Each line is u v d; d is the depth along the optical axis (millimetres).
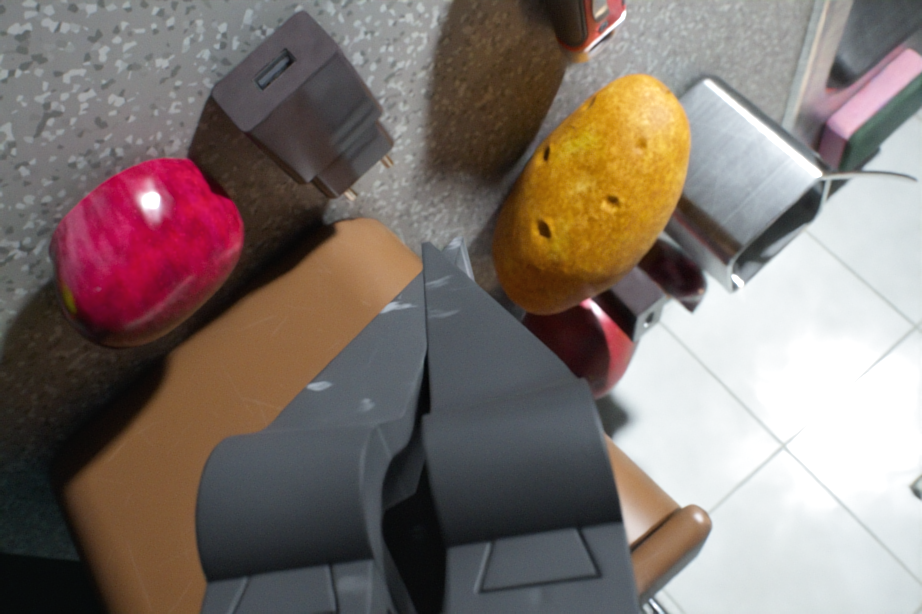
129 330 244
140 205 234
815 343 724
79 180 236
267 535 92
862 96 655
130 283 235
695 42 422
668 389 733
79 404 309
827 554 668
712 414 719
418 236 382
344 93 250
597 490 88
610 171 347
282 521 92
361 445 93
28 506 335
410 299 137
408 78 298
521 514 89
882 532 667
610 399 739
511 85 343
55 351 280
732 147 437
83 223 230
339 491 91
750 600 667
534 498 89
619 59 385
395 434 104
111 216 231
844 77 637
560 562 87
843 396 706
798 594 662
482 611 84
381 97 295
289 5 240
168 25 219
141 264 235
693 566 682
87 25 205
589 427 90
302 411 114
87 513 303
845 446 693
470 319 127
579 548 88
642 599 282
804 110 606
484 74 325
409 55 289
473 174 374
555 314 501
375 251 316
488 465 90
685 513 248
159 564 288
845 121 652
